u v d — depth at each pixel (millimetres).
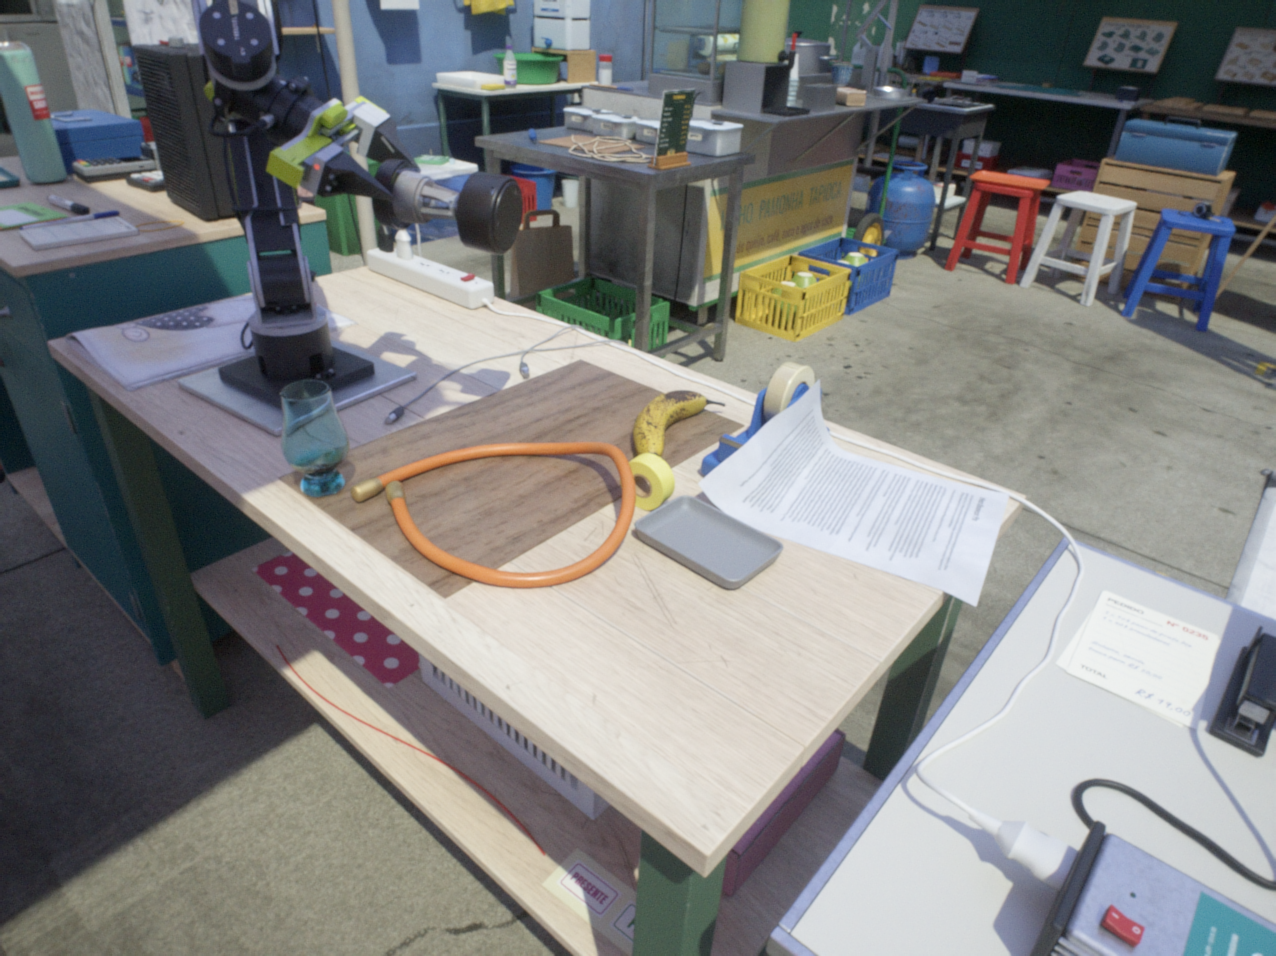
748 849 939
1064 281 4235
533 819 1043
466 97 4353
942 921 515
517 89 4380
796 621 714
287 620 1342
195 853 1298
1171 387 3096
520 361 1172
